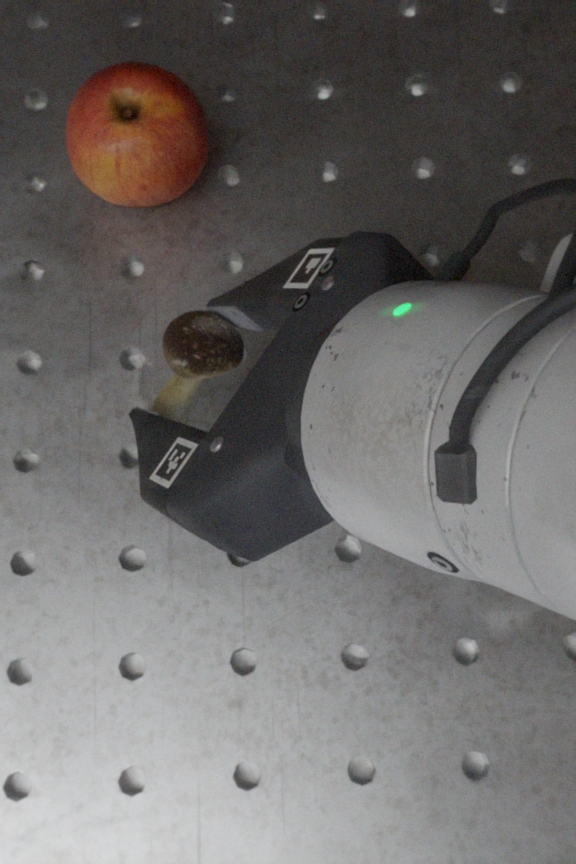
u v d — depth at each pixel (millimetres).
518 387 193
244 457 297
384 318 243
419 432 216
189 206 518
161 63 541
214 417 488
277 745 447
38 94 541
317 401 250
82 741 448
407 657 458
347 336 250
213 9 550
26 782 455
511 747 447
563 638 460
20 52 542
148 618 462
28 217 516
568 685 454
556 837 437
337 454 243
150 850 436
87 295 505
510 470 190
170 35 545
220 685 454
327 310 315
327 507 262
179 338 399
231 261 523
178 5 550
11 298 504
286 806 441
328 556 470
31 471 481
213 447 314
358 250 326
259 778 455
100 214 517
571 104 534
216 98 535
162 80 464
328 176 536
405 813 440
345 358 245
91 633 460
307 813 440
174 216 517
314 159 525
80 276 508
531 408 188
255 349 497
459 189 521
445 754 446
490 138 529
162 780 443
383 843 437
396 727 450
